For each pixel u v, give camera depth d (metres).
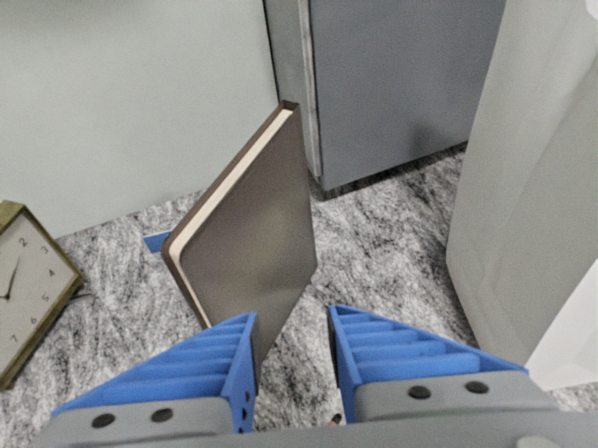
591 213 0.267
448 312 0.508
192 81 0.556
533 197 0.326
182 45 0.520
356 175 0.567
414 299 0.522
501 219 0.374
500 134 0.356
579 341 0.375
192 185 0.671
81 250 0.615
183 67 0.539
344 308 0.164
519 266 0.356
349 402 0.111
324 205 0.626
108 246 0.615
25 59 0.470
